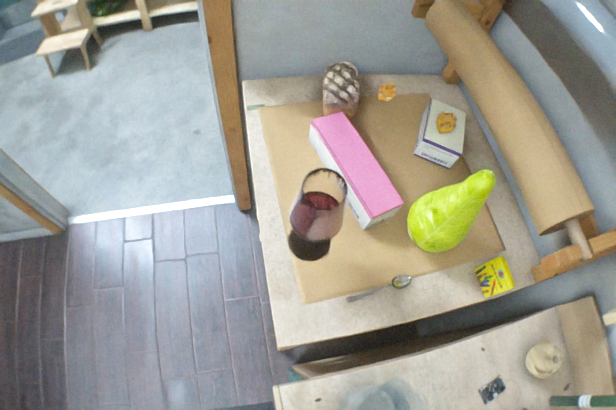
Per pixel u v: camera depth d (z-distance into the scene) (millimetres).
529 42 627
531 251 696
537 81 637
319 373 662
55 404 1134
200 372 1306
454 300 631
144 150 1757
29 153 1682
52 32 1861
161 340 1343
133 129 1815
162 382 1266
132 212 1587
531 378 565
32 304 1317
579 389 538
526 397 546
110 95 1922
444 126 727
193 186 1687
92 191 1617
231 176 1366
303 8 713
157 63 2077
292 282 620
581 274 581
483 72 523
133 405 1201
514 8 638
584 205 389
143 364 1286
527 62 652
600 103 480
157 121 1853
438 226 569
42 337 1259
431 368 568
